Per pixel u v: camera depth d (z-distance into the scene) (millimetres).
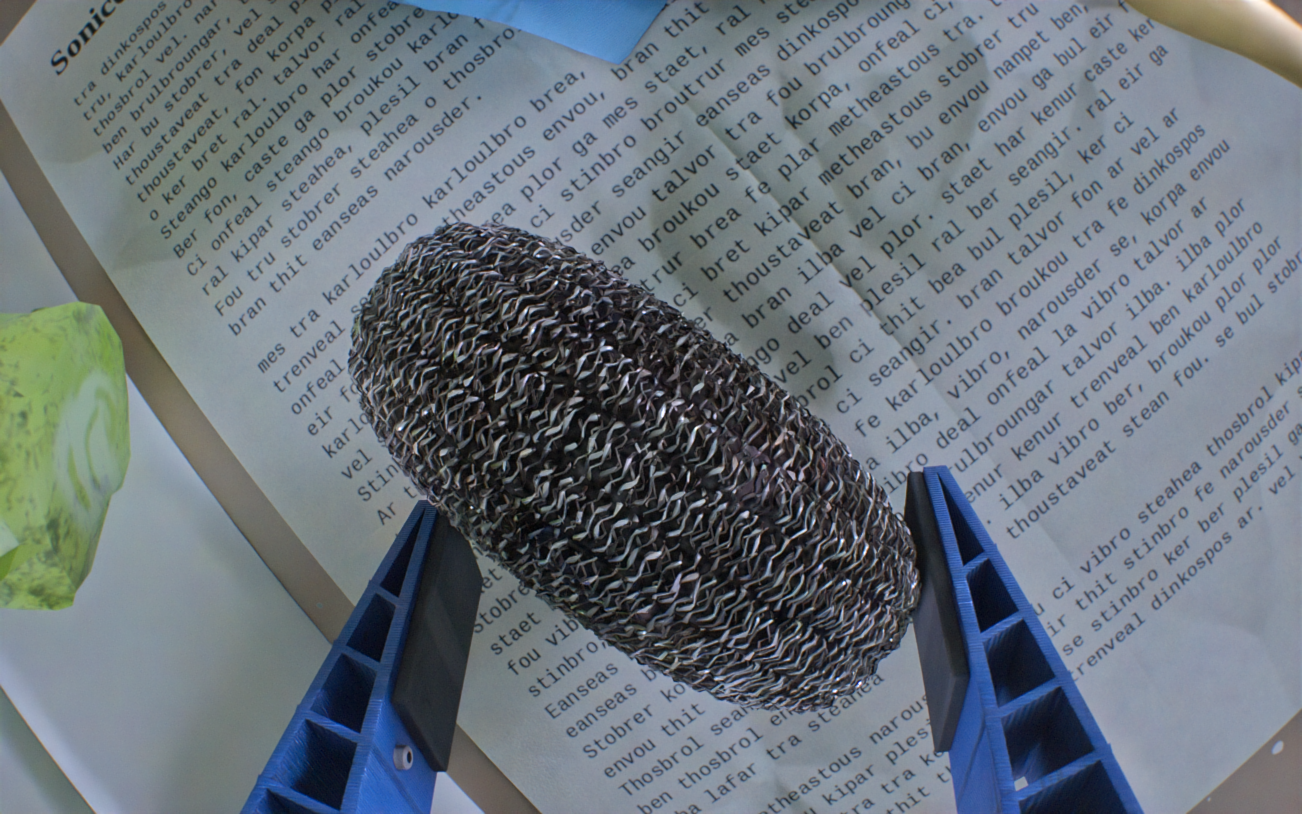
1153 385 149
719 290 157
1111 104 145
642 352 86
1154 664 153
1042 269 150
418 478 93
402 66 160
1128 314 148
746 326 157
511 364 86
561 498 82
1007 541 155
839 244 154
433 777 109
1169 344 148
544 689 167
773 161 154
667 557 83
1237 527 149
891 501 157
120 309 171
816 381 156
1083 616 154
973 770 89
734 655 89
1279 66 122
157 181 168
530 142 158
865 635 96
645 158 156
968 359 153
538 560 86
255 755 176
